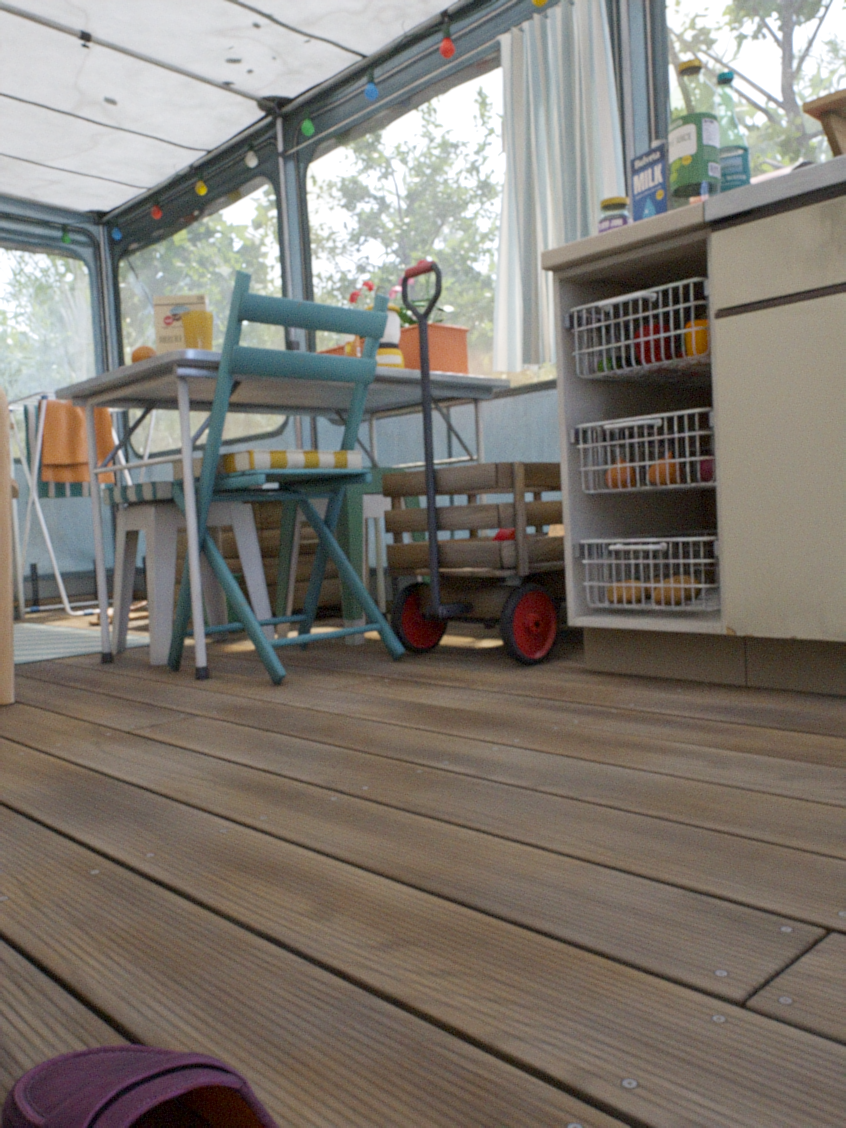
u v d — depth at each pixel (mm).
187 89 3397
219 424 2032
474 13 2753
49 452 4083
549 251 1844
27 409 4198
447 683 1894
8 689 1915
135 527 2512
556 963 699
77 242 4590
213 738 1513
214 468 2074
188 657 2500
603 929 750
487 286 38085
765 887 815
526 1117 524
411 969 702
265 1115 430
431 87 3031
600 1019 619
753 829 961
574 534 1912
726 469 1625
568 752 1305
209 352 2020
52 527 4517
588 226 2554
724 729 1390
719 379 1621
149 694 1960
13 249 4411
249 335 29408
